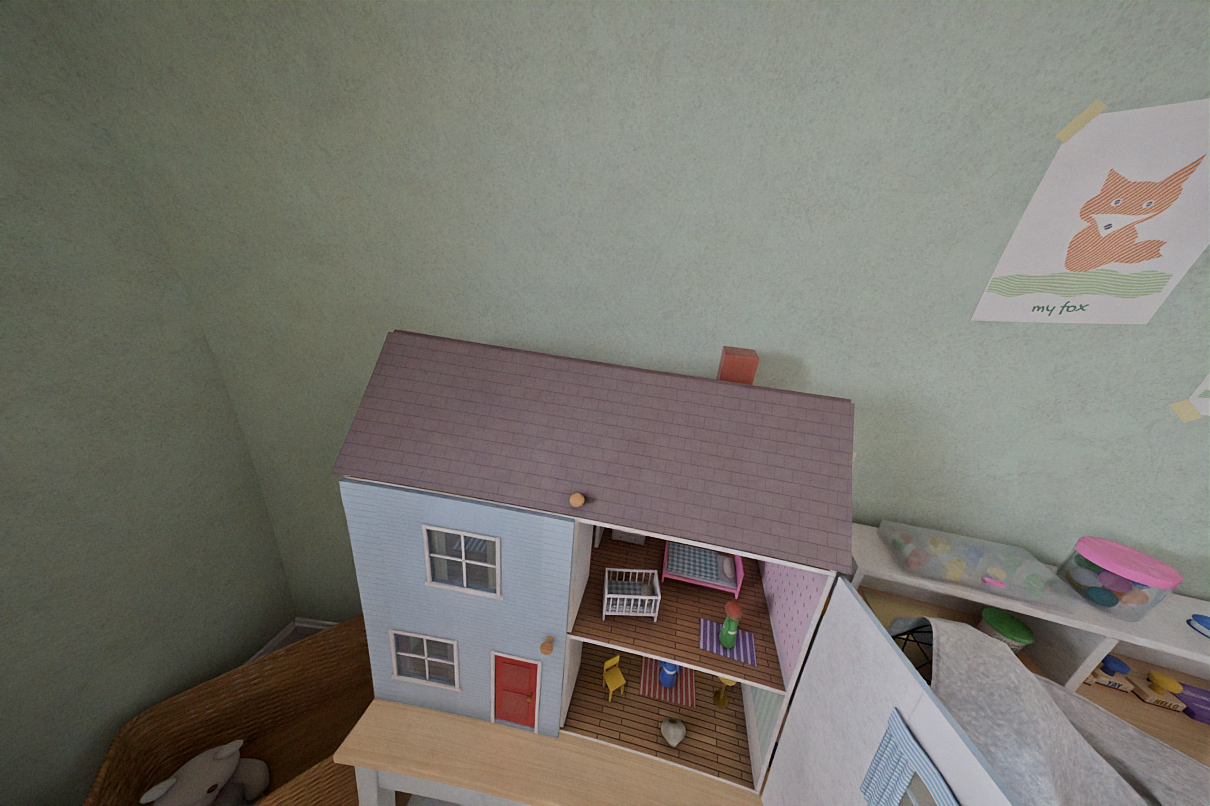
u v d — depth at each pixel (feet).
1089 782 2.158
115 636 3.424
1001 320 2.502
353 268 3.044
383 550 2.329
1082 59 2.093
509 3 2.310
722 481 2.037
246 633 4.311
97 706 3.466
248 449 3.916
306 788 3.275
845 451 2.044
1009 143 2.213
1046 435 2.722
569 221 2.658
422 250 2.902
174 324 3.310
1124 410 2.610
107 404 3.084
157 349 3.249
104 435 3.101
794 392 2.182
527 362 2.289
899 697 1.600
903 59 2.147
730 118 2.320
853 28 2.132
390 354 2.352
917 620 2.367
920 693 1.516
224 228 3.091
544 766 2.629
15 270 2.719
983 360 2.600
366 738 2.707
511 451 2.147
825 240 2.468
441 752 2.657
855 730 1.823
